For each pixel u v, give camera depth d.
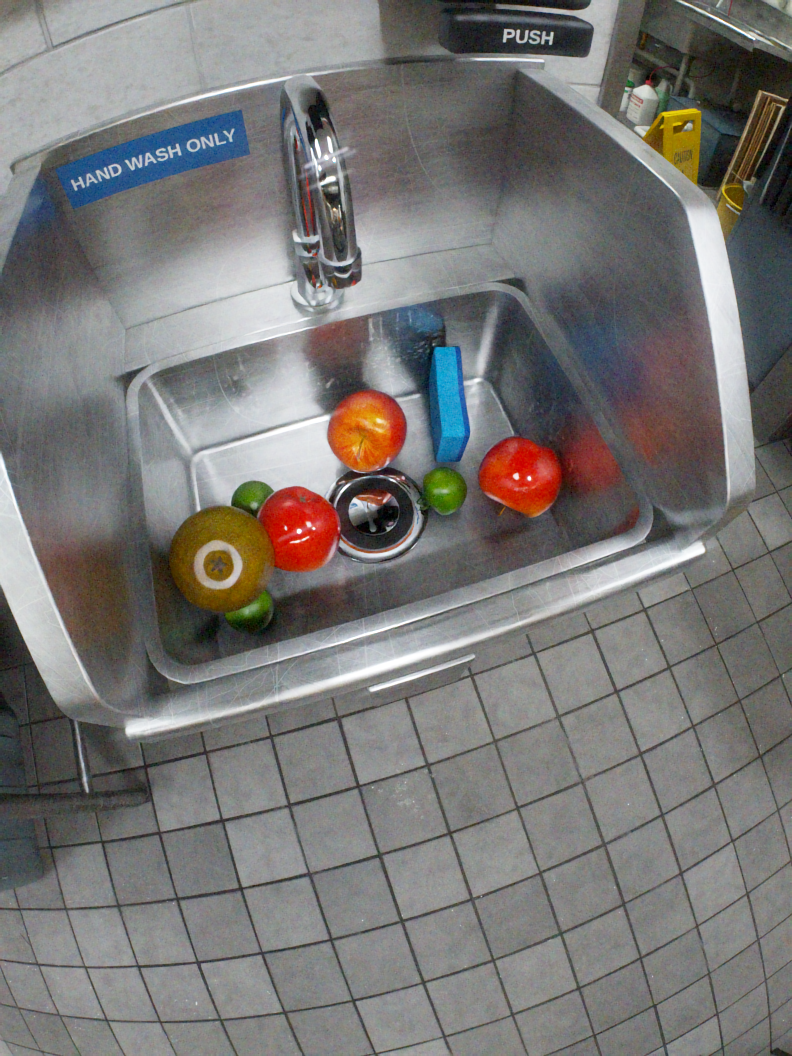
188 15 0.242
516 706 1.115
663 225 0.265
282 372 0.486
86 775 0.809
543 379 0.465
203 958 0.861
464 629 0.328
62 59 0.230
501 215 0.459
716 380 0.270
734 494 0.287
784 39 1.437
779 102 1.462
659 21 1.750
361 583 0.482
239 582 0.366
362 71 0.310
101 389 0.362
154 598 0.342
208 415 0.502
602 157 0.291
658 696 1.111
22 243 0.251
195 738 1.084
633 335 0.335
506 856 0.972
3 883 0.755
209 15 0.246
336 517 0.452
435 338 0.508
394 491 0.522
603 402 0.400
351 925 0.910
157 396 0.451
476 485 0.525
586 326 0.389
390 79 0.321
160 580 0.363
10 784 0.943
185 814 1.008
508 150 0.399
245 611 0.426
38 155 0.278
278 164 0.364
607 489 0.409
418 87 0.333
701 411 0.291
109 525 0.323
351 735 1.092
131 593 0.330
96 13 0.210
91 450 0.320
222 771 1.053
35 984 0.767
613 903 0.909
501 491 0.456
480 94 0.348
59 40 0.215
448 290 0.467
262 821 1.008
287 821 1.009
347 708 1.118
